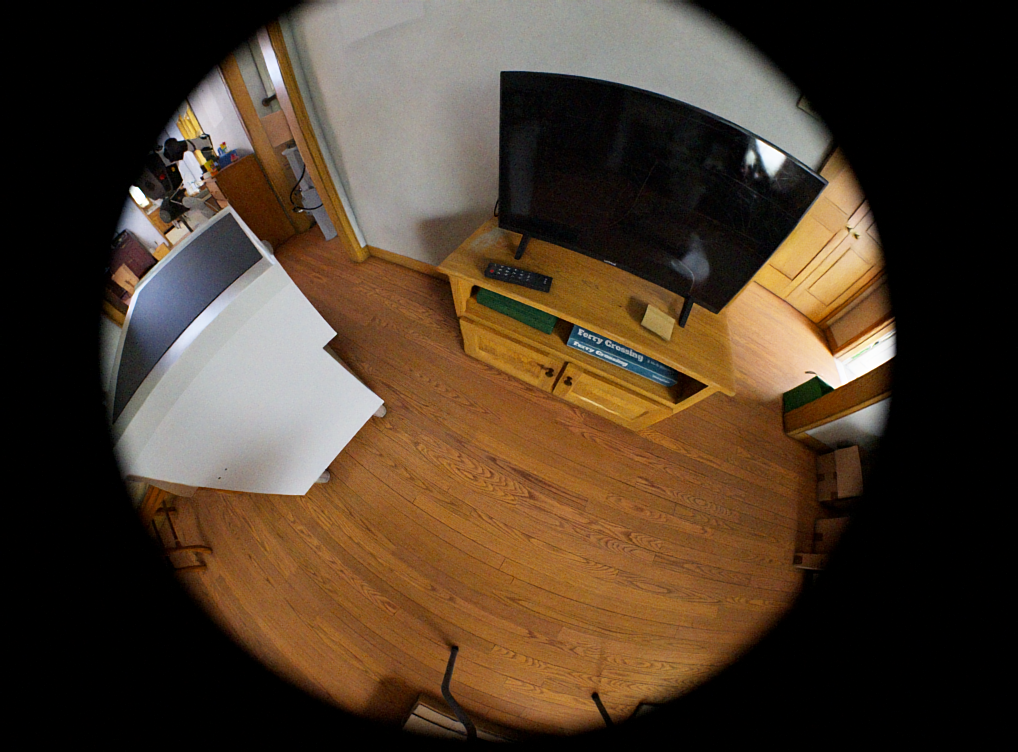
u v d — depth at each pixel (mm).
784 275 1356
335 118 751
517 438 944
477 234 759
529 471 872
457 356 1148
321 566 613
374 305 1328
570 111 359
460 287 757
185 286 360
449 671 366
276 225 1681
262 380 413
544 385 969
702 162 307
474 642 508
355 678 362
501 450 918
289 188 1550
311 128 768
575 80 302
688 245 453
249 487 446
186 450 266
